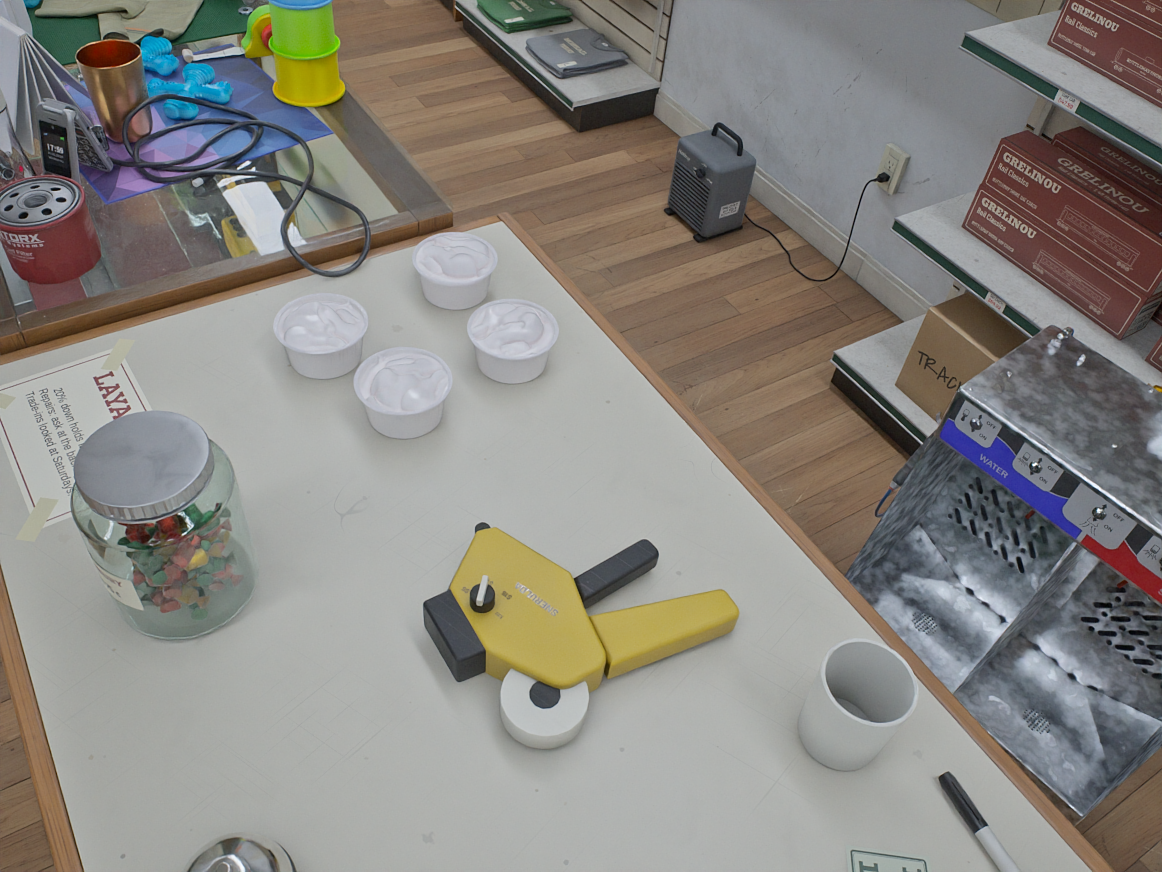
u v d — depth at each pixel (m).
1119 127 1.619
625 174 3.066
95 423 0.978
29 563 0.860
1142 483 1.162
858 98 2.553
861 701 0.817
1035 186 1.923
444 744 0.777
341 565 0.886
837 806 0.767
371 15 3.695
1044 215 1.928
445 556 0.902
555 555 0.913
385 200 1.405
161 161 1.223
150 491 0.713
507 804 0.748
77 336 1.062
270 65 1.690
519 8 3.468
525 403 1.046
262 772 0.749
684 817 0.752
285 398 1.023
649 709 0.812
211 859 0.658
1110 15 1.681
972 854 0.749
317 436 0.990
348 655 0.824
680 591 0.896
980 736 0.818
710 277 2.737
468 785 0.755
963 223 2.104
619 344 1.123
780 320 2.630
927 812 0.769
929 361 2.185
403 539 0.911
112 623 0.826
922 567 1.577
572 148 3.147
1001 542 1.504
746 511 0.968
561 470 0.985
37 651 0.802
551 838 0.733
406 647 0.834
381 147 1.338
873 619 0.891
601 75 3.254
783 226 2.939
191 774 0.743
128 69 1.193
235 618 0.839
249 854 0.663
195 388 1.022
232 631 0.830
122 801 0.725
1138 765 1.224
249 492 0.934
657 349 2.508
